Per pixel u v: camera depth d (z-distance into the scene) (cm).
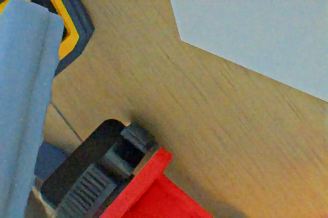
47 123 40.9
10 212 13.8
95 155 33.5
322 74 24.4
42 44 15.9
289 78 25.6
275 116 27.5
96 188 31.0
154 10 28.9
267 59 25.8
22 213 13.9
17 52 15.6
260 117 28.1
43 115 15.1
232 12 25.7
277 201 30.4
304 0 23.2
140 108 33.6
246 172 30.8
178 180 34.8
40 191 32.1
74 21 31.2
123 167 32.6
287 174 29.0
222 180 32.3
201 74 29.1
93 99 36.0
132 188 30.6
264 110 27.8
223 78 28.3
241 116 28.9
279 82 26.3
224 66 27.9
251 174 30.6
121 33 31.3
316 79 24.7
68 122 39.2
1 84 15.1
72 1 31.3
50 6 30.4
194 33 27.7
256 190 31.0
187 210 32.6
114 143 32.7
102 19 31.6
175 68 30.1
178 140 32.9
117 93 34.2
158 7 28.6
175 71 30.2
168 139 33.4
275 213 31.0
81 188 31.0
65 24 31.0
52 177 32.5
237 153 30.4
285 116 27.1
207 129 30.9
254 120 28.5
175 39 29.0
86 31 31.7
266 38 25.3
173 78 30.5
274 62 25.7
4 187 13.9
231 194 32.5
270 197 30.6
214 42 27.2
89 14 32.1
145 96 32.7
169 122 32.6
